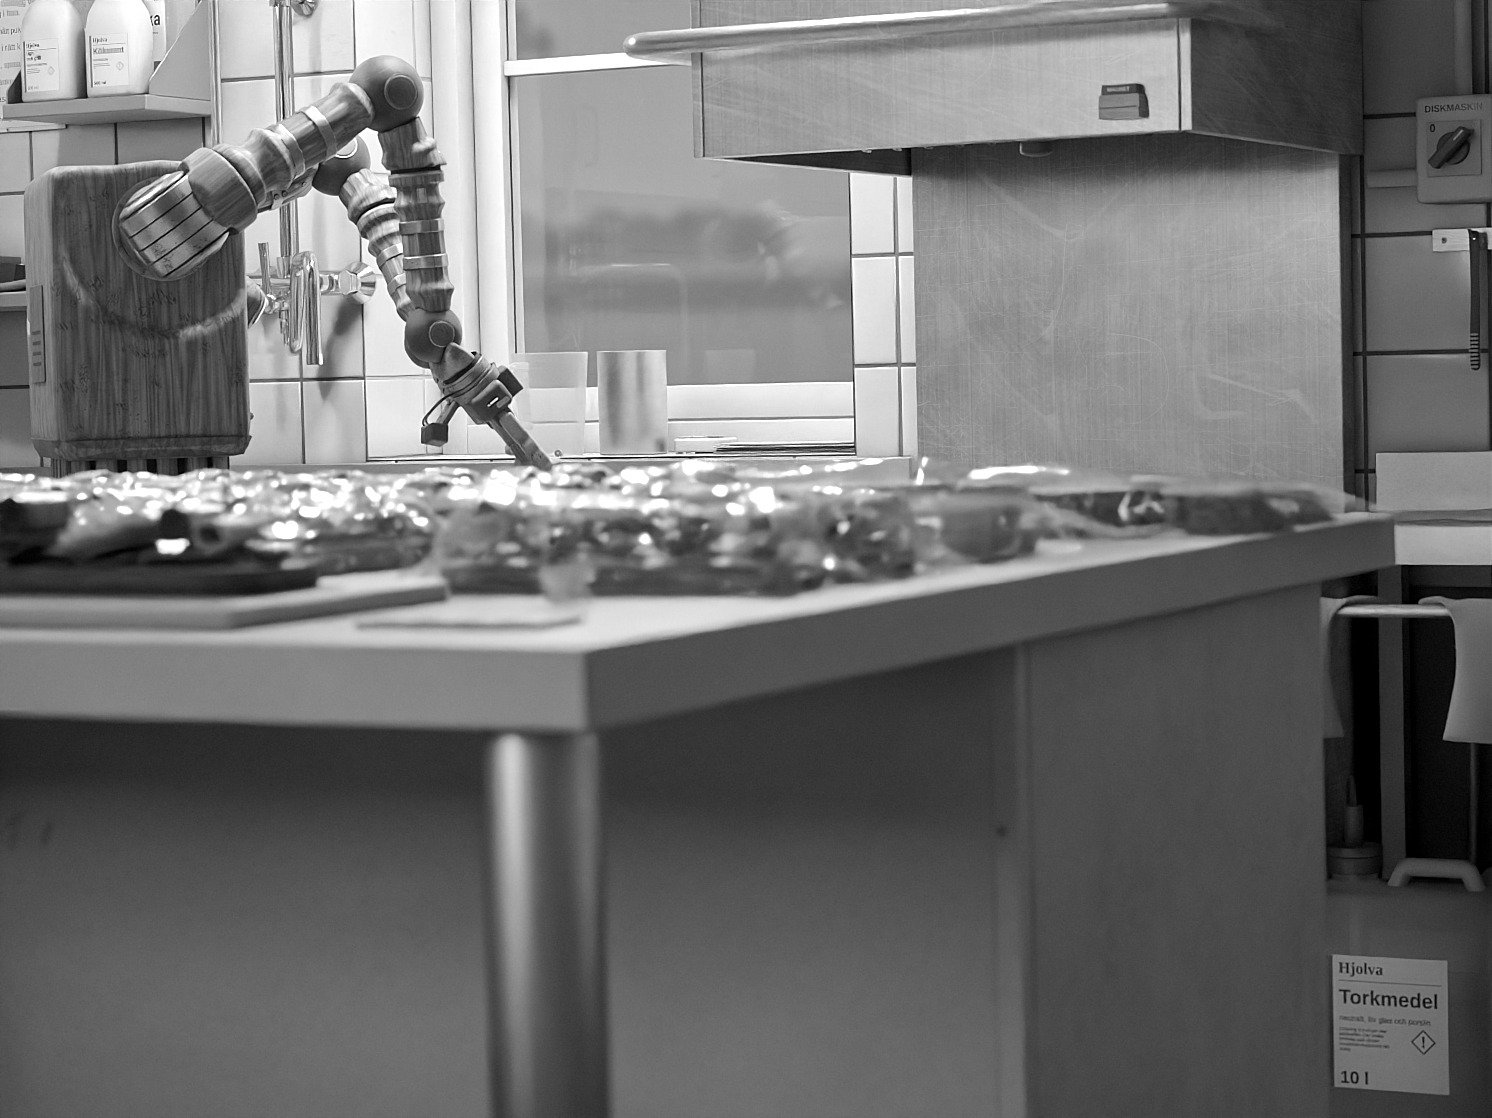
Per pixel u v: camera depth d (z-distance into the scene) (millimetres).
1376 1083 3898
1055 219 4595
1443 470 4414
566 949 1694
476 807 2330
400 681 1680
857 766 2200
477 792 2329
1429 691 4458
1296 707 2628
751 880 2239
